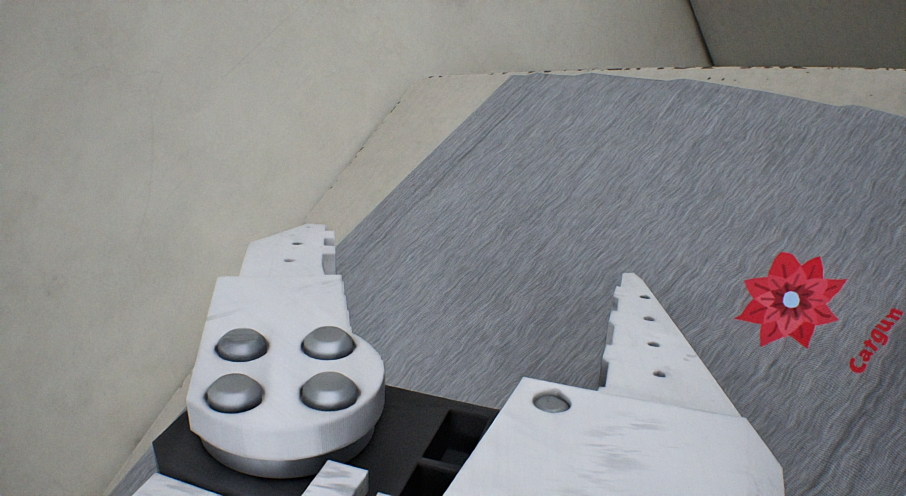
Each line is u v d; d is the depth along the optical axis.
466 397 0.274
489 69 0.527
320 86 0.429
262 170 0.408
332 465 0.076
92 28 0.330
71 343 0.340
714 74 0.334
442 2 0.488
